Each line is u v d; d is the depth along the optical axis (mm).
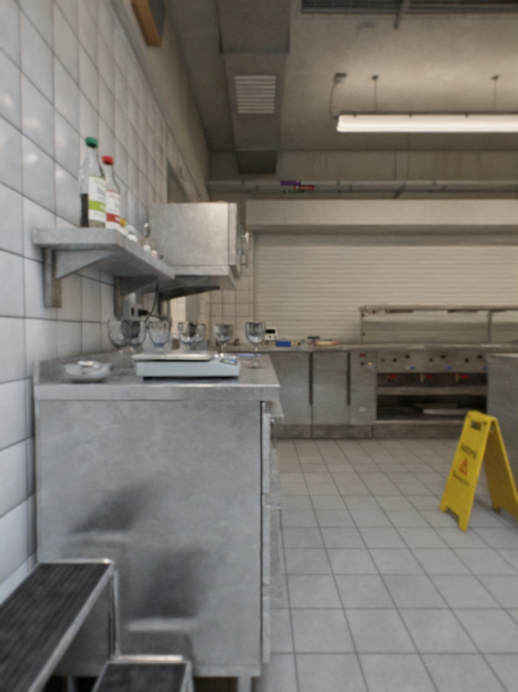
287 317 4492
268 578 973
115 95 1554
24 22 957
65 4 1156
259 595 973
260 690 1103
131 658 922
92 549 971
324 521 2093
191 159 3244
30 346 982
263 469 965
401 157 4348
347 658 1211
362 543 1874
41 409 961
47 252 1036
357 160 4349
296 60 2904
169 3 2402
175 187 2705
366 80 3133
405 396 4405
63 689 1013
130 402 960
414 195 4359
